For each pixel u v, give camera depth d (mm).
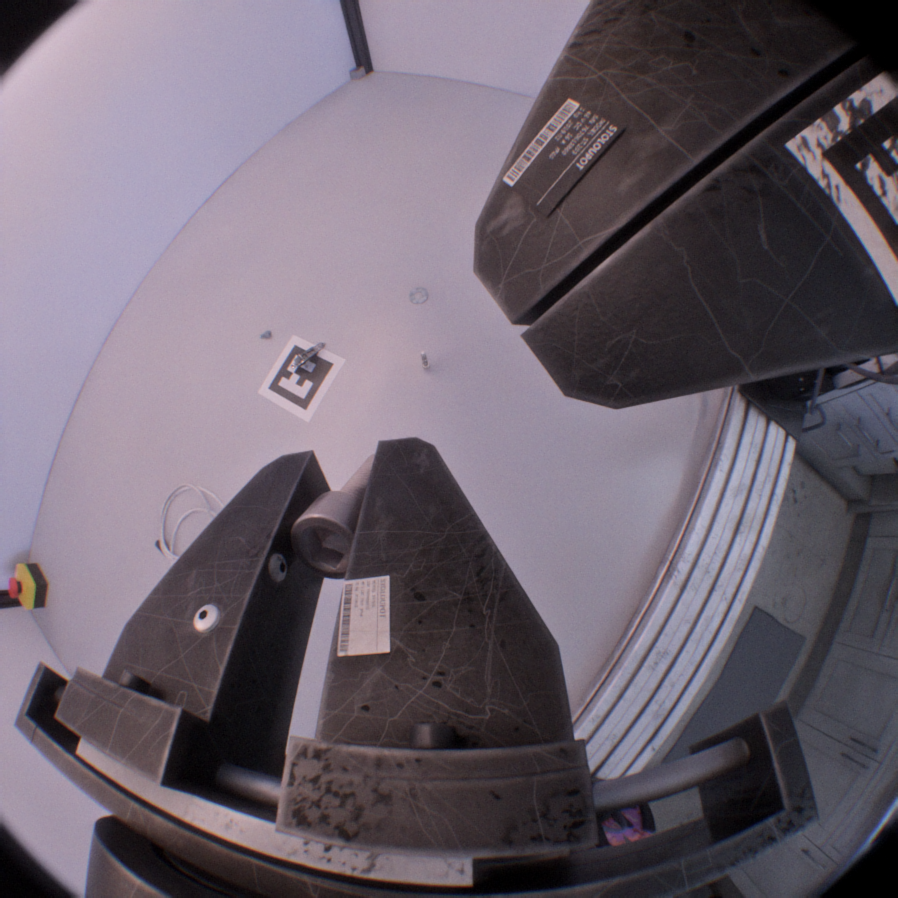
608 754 302
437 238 453
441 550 62
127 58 170
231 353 442
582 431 399
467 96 523
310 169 500
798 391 307
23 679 262
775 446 342
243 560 66
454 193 468
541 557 379
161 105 289
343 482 404
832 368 243
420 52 486
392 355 426
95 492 423
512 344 421
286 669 63
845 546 1104
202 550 70
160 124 315
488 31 389
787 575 1122
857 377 207
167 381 443
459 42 435
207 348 447
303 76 468
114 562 402
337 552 83
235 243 479
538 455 398
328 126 525
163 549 386
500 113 506
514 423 405
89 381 461
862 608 825
